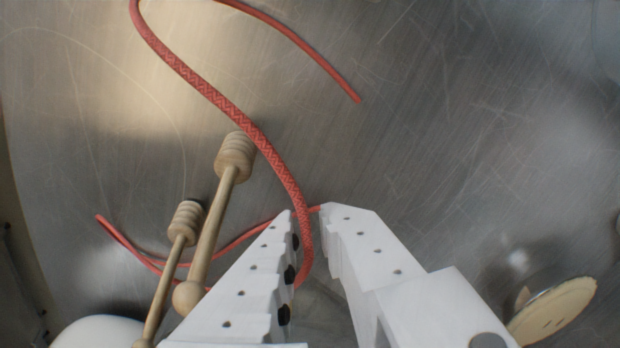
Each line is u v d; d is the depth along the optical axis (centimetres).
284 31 14.0
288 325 7.9
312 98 16.6
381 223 9.2
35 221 20.3
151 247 22.2
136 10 7.5
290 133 17.6
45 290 170.0
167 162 18.1
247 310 6.3
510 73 16.0
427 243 23.3
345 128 17.7
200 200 19.9
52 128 15.9
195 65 15.0
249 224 21.2
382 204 20.9
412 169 19.4
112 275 24.1
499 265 26.0
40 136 16.1
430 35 14.8
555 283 24.5
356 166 19.1
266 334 5.7
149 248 22.2
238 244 22.2
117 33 13.4
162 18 13.4
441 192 20.6
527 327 25.7
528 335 26.8
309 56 15.3
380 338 5.6
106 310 27.6
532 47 15.0
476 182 20.3
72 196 19.1
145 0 12.7
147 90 15.5
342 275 9.4
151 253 22.5
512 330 26.3
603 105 17.1
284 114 17.0
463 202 21.3
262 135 8.0
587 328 30.7
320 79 16.0
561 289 23.2
